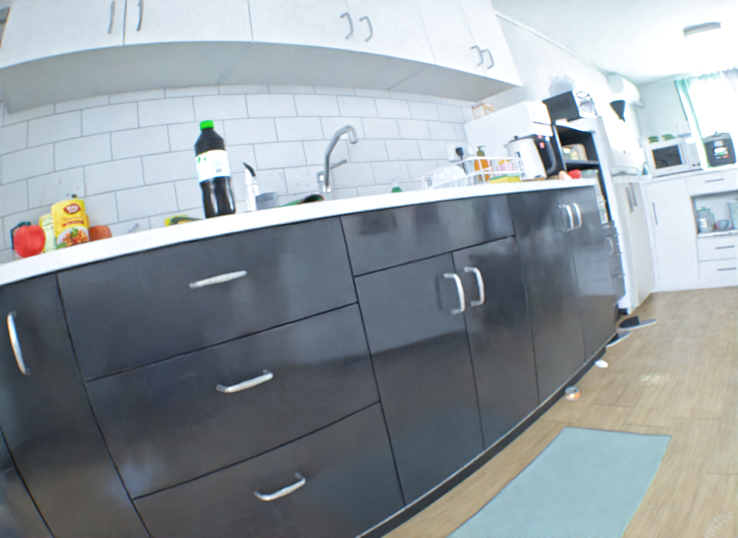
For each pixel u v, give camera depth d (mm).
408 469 955
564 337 1452
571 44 3174
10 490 422
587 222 1663
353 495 855
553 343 1397
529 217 1348
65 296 551
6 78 662
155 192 1168
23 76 707
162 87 1169
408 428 963
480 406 1128
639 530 670
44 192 939
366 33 1308
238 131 1348
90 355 570
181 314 677
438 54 1532
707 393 1102
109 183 1075
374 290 931
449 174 1511
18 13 589
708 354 1383
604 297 1731
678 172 2315
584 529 762
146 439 612
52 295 536
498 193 1219
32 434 479
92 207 1041
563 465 1076
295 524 762
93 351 574
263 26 1068
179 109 1217
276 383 775
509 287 1241
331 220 877
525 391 1272
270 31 1082
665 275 2545
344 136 1616
